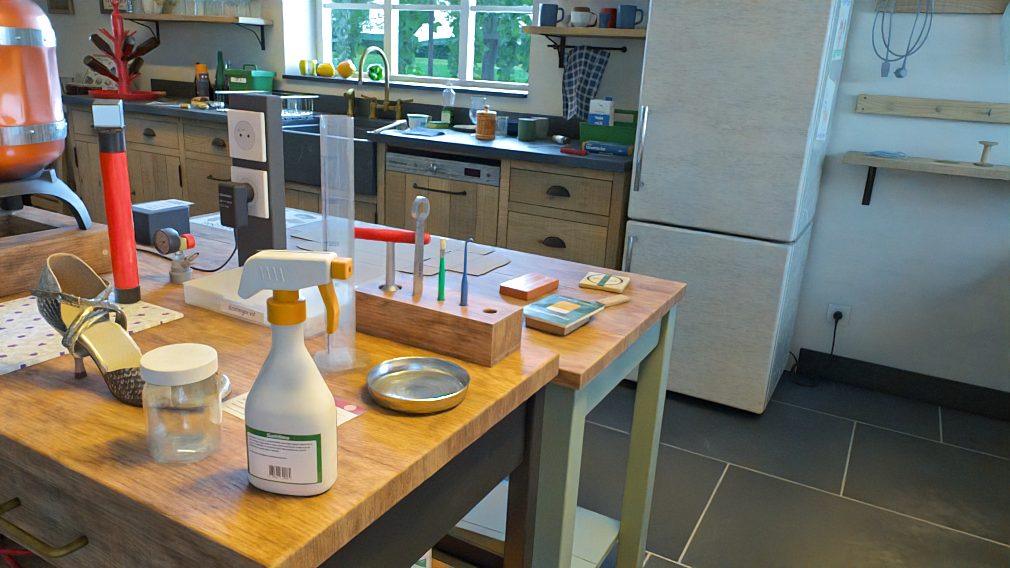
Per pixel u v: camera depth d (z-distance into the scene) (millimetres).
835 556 1980
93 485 672
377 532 736
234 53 4384
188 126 3855
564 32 3087
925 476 2410
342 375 909
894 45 2732
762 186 2471
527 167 2934
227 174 3797
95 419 771
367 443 754
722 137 2497
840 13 2417
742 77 2420
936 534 2102
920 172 2789
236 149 1276
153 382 666
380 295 1023
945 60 2666
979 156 2685
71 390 831
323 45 4372
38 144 1129
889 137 2811
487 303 1015
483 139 3190
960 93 2667
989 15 2572
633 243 2694
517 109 3556
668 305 1489
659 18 2505
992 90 2619
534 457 1044
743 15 2373
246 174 1279
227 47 4400
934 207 2793
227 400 827
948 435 2701
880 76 2778
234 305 1072
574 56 3269
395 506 757
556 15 3148
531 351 1017
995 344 2803
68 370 880
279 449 642
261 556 578
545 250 2984
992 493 2331
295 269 605
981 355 2835
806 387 3049
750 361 2636
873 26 2695
